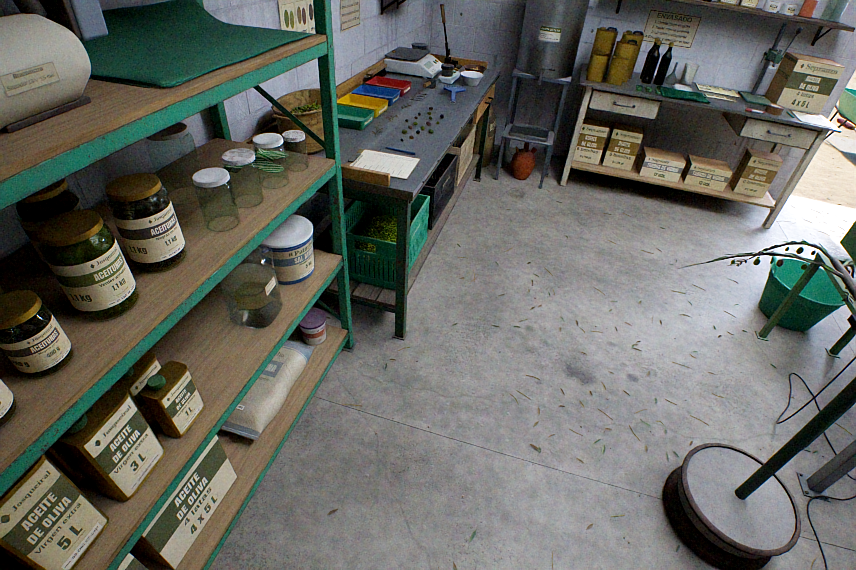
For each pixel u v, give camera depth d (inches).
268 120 77.04
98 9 29.39
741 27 125.69
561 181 145.82
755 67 130.56
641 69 140.33
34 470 30.50
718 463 64.97
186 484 49.47
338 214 66.96
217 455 54.30
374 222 97.51
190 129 60.45
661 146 152.84
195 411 47.07
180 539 50.62
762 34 125.09
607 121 153.15
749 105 122.27
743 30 125.97
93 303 34.04
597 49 126.26
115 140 28.82
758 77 127.05
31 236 36.59
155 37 43.69
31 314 28.39
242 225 47.47
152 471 42.67
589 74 126.35
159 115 31.75
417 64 112.06
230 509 56.81
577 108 149.56
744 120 120.11
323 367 75.88
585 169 141.26
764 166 129.17
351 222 92.14
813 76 117.52
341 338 81.26
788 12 114.81
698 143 148.57
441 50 154.53
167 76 34.78
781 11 115.96
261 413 64.24
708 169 133.28
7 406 27.65
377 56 114.56
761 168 129.76
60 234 31.01
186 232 45.84
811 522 64.90
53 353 30.42
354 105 89.09
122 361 33.71
